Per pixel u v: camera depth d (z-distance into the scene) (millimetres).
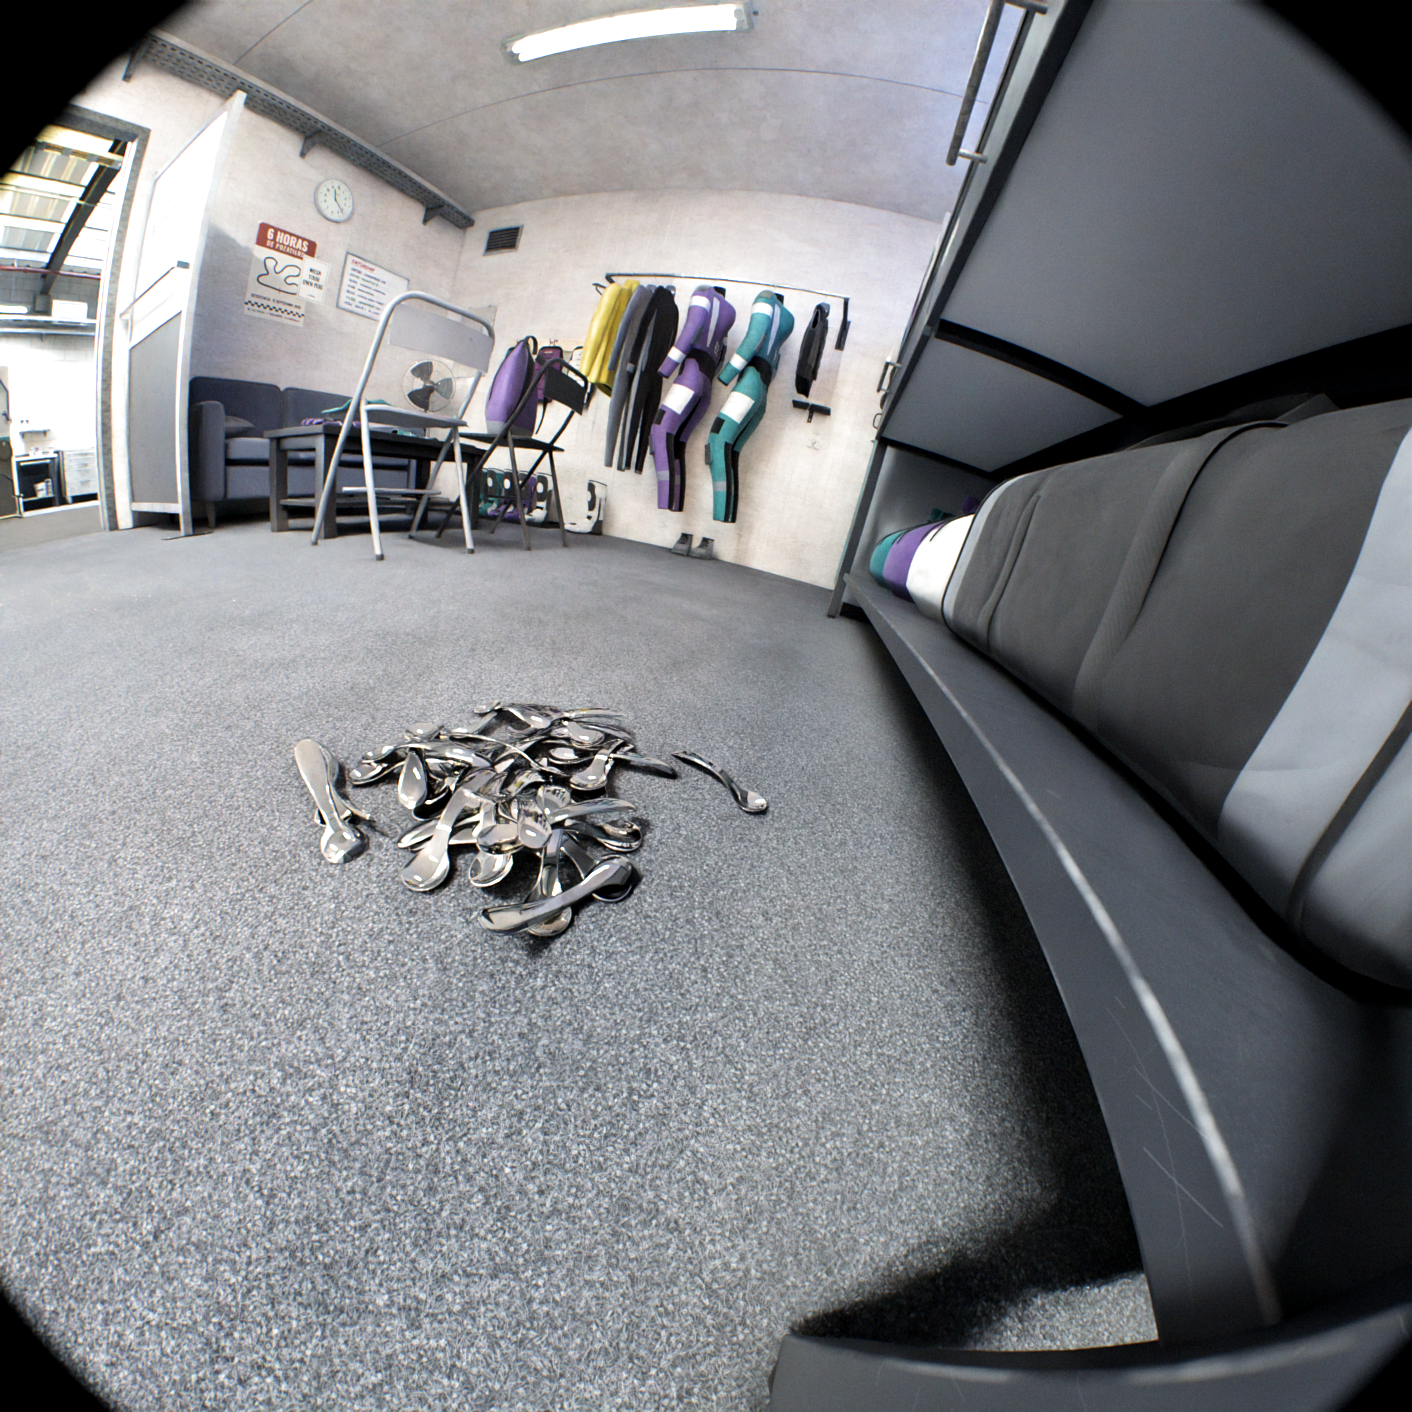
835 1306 101
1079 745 227
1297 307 144
